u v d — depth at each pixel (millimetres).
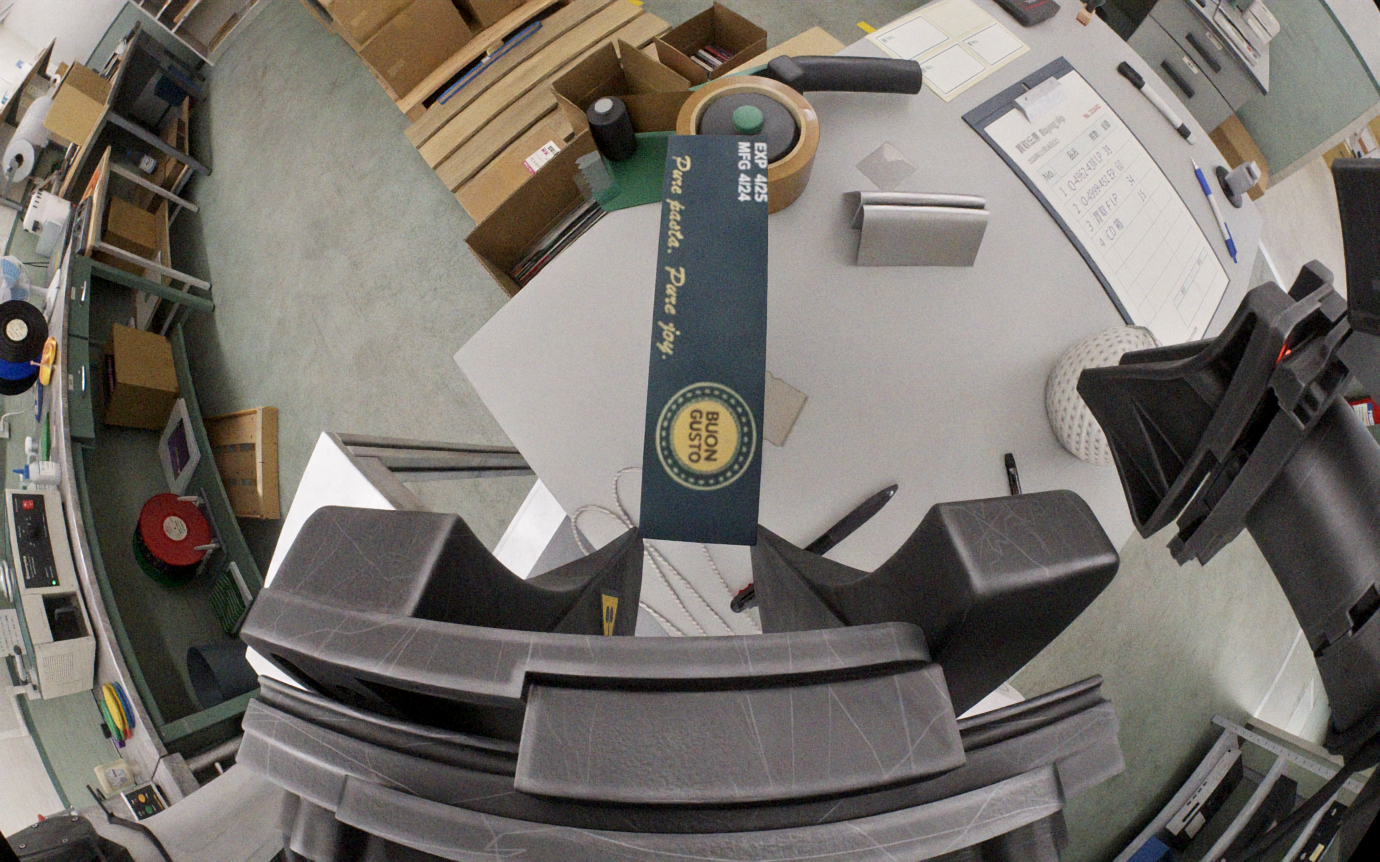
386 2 942
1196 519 98
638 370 339
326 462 387
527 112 1224
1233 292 284
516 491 1214
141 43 1001
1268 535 62
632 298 345
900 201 292
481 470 695
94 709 411
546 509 1047
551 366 346
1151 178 304
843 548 312
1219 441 77
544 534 1042
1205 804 594
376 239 1357
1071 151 317
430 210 1341
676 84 917
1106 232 306
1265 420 73
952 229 295
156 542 884
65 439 495
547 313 351
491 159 1337
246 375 1381
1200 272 289
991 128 327
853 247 332
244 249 1462
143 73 1158
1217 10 378
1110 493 290
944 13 347
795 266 335
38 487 409
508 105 1252
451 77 1411
